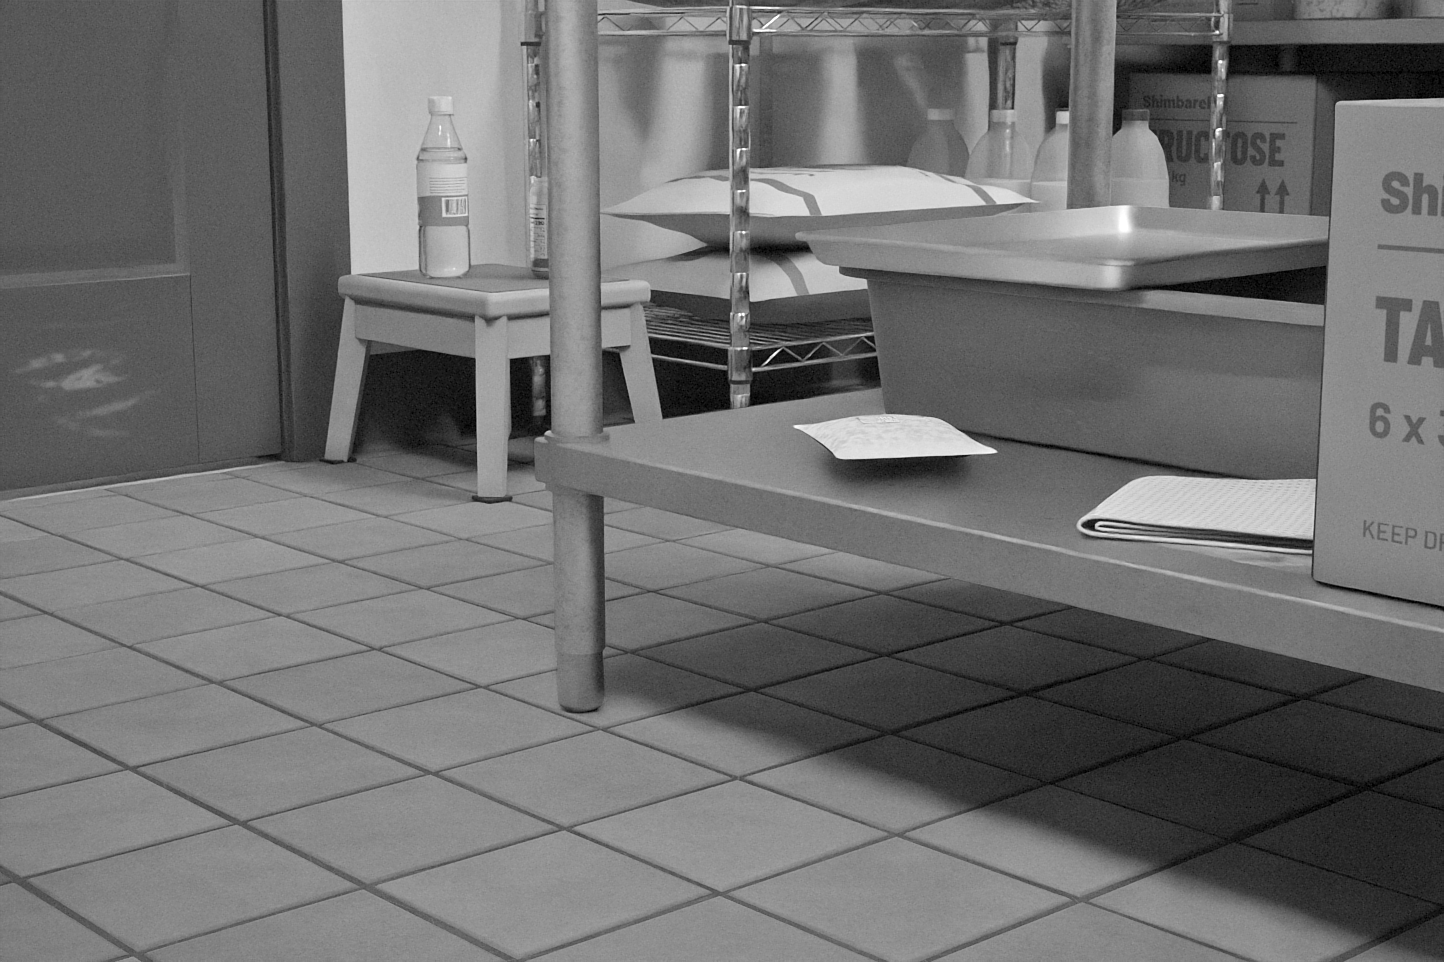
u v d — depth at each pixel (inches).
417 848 57.77
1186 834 58.67
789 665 74.89
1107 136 82.13
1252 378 60.40
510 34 117.45
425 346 105.68
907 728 68.16
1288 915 53.15
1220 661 75.20
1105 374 64.23
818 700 70.86
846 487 60.54
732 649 76.90
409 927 52.58
